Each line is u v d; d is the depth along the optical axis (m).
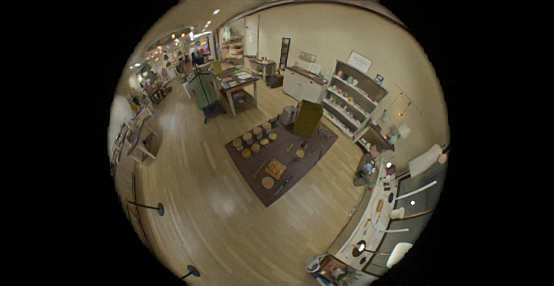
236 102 2.205
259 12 1.684
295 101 2.827
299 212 1.268
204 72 1.338
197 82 1.374
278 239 0.999
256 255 0.799
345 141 2.153
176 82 3.994
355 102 1.826
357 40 0.932
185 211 0.956
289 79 2.514
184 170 1.366
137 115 1.160
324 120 2.484
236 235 0.959
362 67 1.214
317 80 1.916
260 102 2.643
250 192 1.386
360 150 2.045
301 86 2.351
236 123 2.137
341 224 1.117
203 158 1.581
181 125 1.958
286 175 0.861
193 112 2.264
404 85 0.686
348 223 1.098
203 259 0.513
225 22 2.940
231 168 1.564
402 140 1.129
